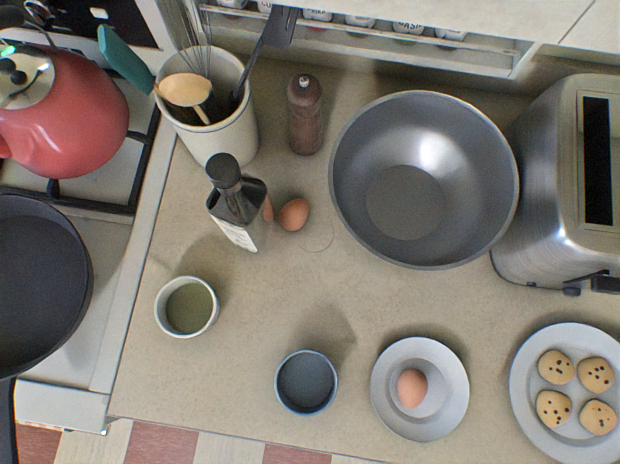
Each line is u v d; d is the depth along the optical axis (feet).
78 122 1.999
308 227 2.282
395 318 2.178
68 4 2.018
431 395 2.080
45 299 2.073
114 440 4.779
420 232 2.269
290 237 2.268
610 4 0.597
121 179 2.376
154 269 2.221
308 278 2.219
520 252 1.932
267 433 2.047
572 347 2.139
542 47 2.165
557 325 2.126
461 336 2.162
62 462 4.722
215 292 2.123
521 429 2.065
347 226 1.891
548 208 1.720
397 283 2.219
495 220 1.992
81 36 2.249
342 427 2.057
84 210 2.306
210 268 2.225
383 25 2.038
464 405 2.037
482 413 2.079
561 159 1.714
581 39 0.666
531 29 0.663
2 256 2.118
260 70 2.494
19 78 1.864
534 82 2.343
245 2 1.968
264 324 2.164
